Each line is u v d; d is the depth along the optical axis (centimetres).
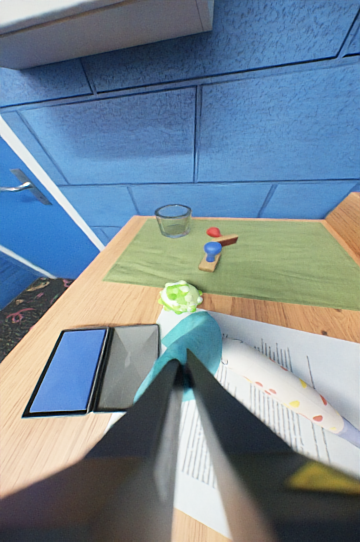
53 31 18.7
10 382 19.3
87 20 17.4
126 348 20.9
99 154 39.6
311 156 32.7
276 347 19.9
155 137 34.4
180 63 25.0
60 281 143.3
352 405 15.6
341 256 30.8
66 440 15.3
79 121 34.2
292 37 21.5
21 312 121.4
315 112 27.2
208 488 12.7
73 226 70.9
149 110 30.6
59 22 17.3
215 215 50.4
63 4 15.4
